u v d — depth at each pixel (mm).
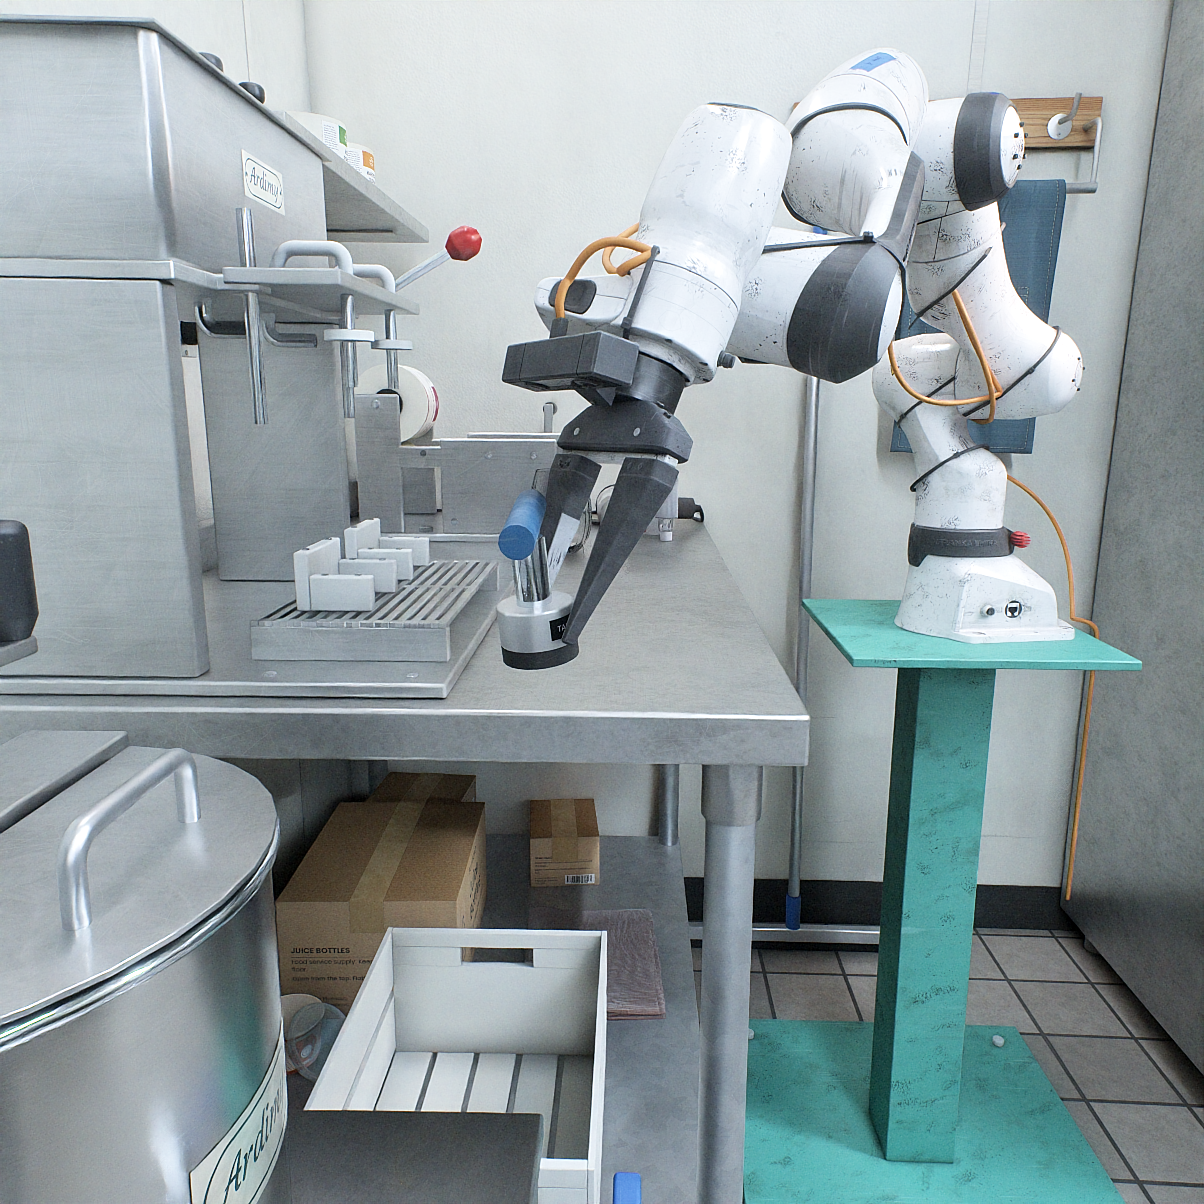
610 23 1704
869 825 2017
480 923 1640
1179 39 1648
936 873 1320
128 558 700
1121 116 1716
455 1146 652
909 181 751
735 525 1888
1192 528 1570
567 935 1279
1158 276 1686
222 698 710
